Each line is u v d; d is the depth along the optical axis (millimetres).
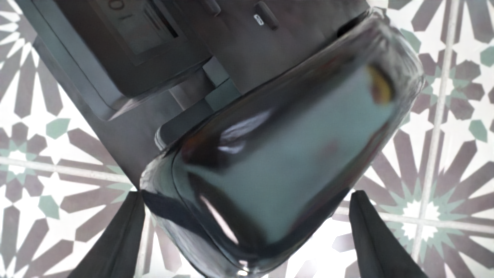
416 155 347
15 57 337
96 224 345
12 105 339
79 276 133
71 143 341
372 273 143
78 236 345
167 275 348
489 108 346
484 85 345
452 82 345
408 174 348
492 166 349
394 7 341
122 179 344
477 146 347
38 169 342
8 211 343
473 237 351
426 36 342
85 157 342
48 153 341
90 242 346
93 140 342
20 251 345
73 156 342
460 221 350
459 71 344
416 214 349
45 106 340
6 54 337
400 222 349
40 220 344
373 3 340
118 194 344
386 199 348
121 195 344
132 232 158
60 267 346
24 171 342
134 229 160
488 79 345
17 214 343
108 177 343
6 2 335
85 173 343
